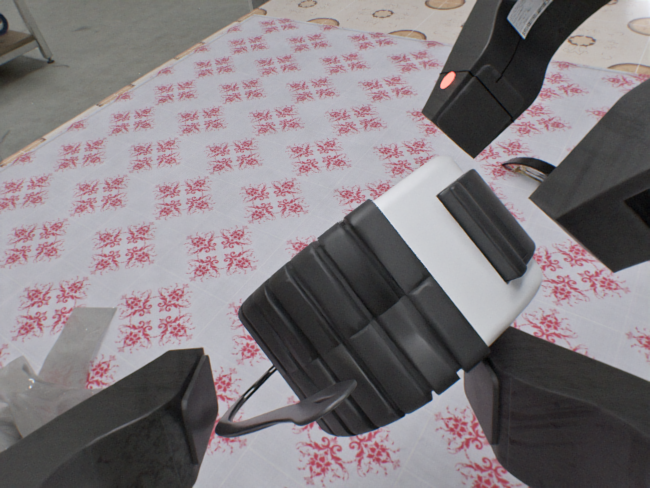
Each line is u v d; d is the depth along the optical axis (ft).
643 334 1.095
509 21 0.393
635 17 2.247
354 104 1.957
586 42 2.123
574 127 1.682
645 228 0.230
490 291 0.292
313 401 0.201
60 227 1.605
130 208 1.635
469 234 0.300
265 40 2.519
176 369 0.316
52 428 0.261
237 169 1.726
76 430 0.257
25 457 0.237
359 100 1.975
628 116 0.225
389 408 0.287
